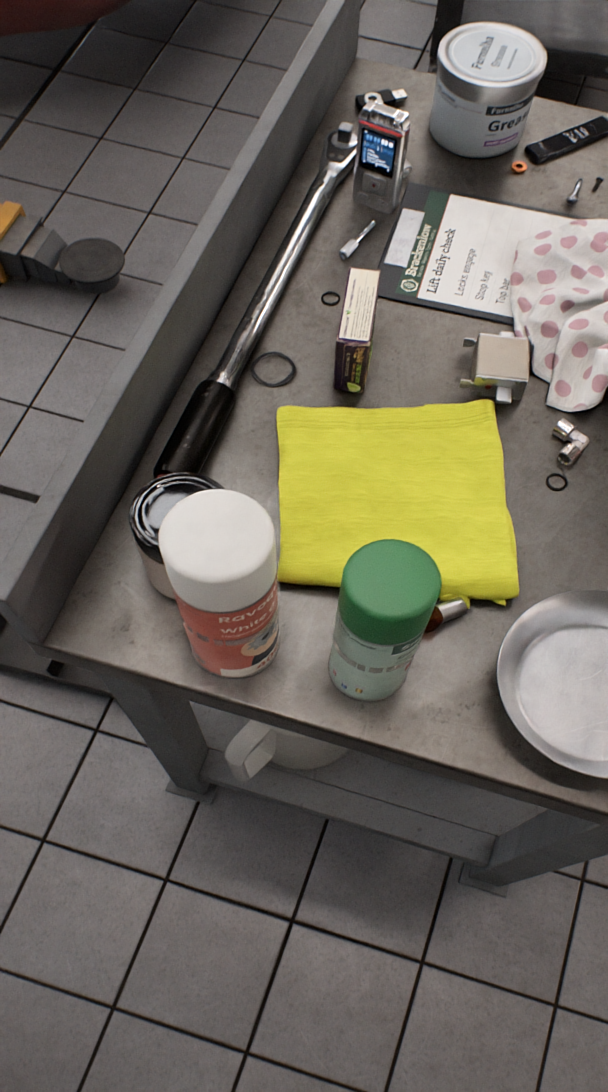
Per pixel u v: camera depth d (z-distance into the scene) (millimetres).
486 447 770
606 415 809
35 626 668
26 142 2114
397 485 743
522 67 880
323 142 952
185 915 1382
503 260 883
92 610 709
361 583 526
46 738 1495
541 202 924
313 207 880
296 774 1326
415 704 684
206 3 2365
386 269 873
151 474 765
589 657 696
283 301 855
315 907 1394
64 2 1812
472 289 865
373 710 681
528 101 904
